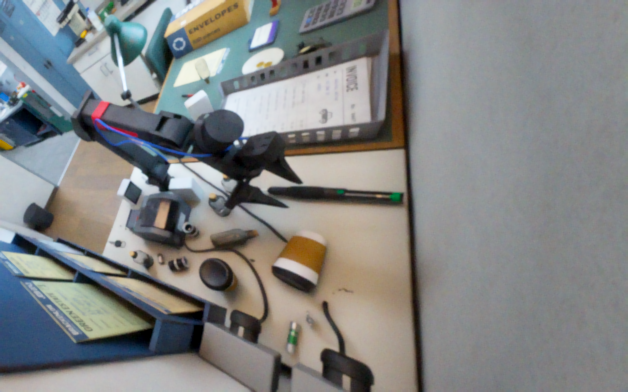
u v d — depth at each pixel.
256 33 0.754
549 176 0.140
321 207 0.430
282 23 0.713
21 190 2.594
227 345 0.283
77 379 0.146
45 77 2.678
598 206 0.114
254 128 0.591
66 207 2.548
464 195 0.226
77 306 0.261
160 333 0.239
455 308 0.229
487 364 0.181
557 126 0.137
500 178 0.180
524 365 0.149
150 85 2.106
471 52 0.230
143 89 2.187
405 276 0.326
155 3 1.464
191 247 0.573
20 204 2.593
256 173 0.369
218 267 0.415
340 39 0.558
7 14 2.095
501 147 0.181
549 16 0.147
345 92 0.481
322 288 0.379
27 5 1.938
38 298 0.250
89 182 2.453
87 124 0.523
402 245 0.342
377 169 0.401
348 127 0.417
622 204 0.105
